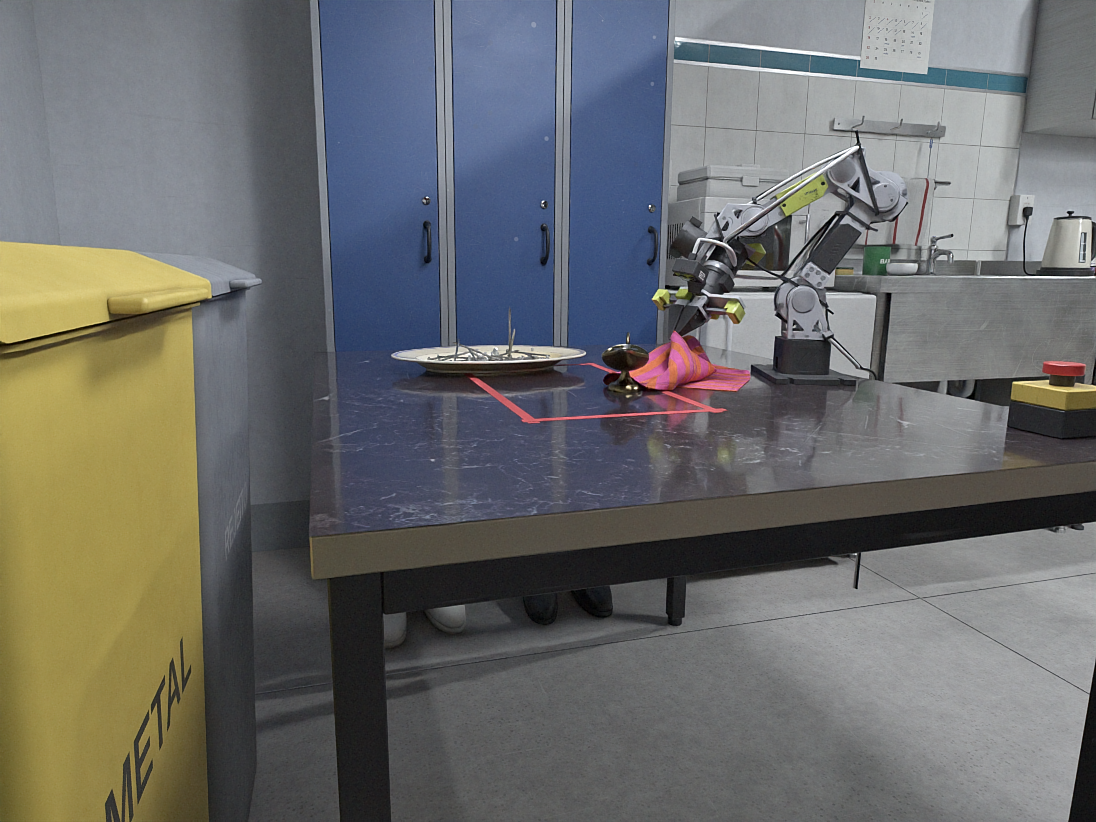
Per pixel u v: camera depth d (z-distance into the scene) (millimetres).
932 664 1711
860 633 1854
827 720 1495
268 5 2071
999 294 2273
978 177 2861
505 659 1717
